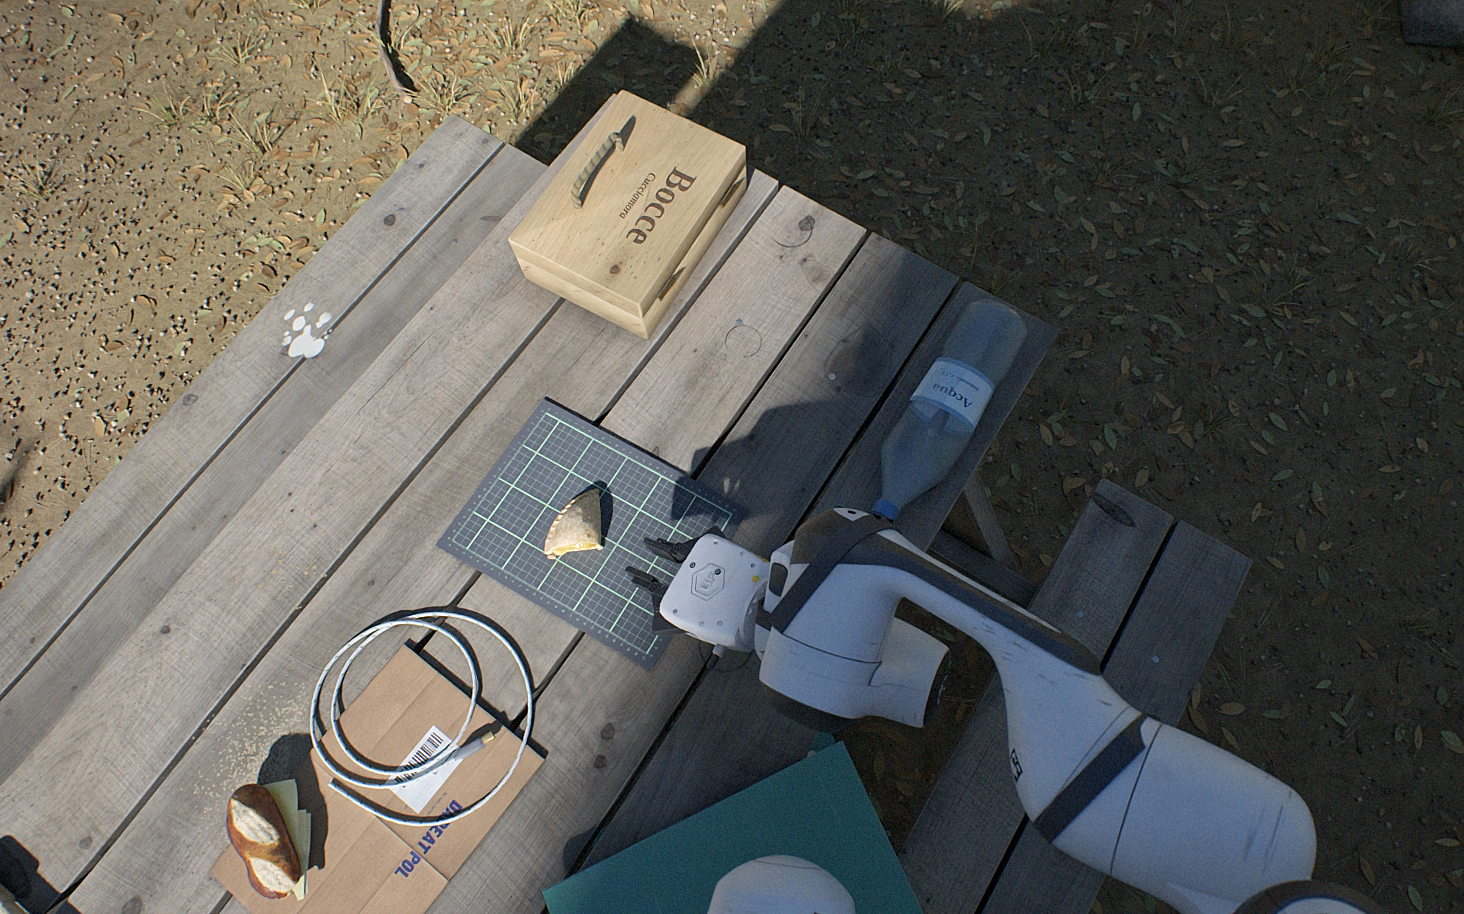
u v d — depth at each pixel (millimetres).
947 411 1085
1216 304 2042
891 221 2128
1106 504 1412
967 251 2096
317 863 951
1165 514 1406
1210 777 579
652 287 1110
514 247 1139
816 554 730
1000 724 1293
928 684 768
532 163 1648
